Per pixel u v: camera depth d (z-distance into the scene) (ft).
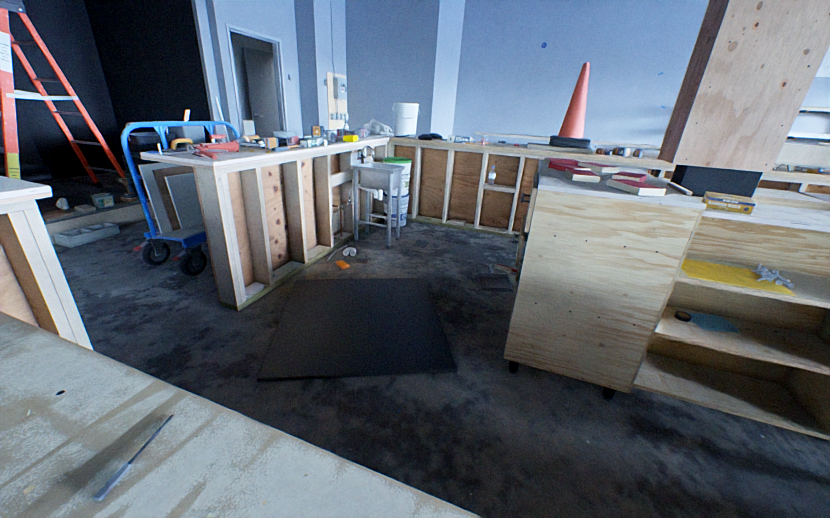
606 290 4.588
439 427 4.665
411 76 18.470
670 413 5.104
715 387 5.111
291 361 5.607
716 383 5.191
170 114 14.232
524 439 4.563
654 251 4.217
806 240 4.538
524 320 5.177
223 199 6.119
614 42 19.165
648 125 19.929
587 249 4.491
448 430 4.629
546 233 4.608
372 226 12.331
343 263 9.114
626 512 3.780
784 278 4.518
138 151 11.391
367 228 11.409
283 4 15.775
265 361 5.576
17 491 0.909
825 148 9.564
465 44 21.848
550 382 5.567
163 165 7.954
